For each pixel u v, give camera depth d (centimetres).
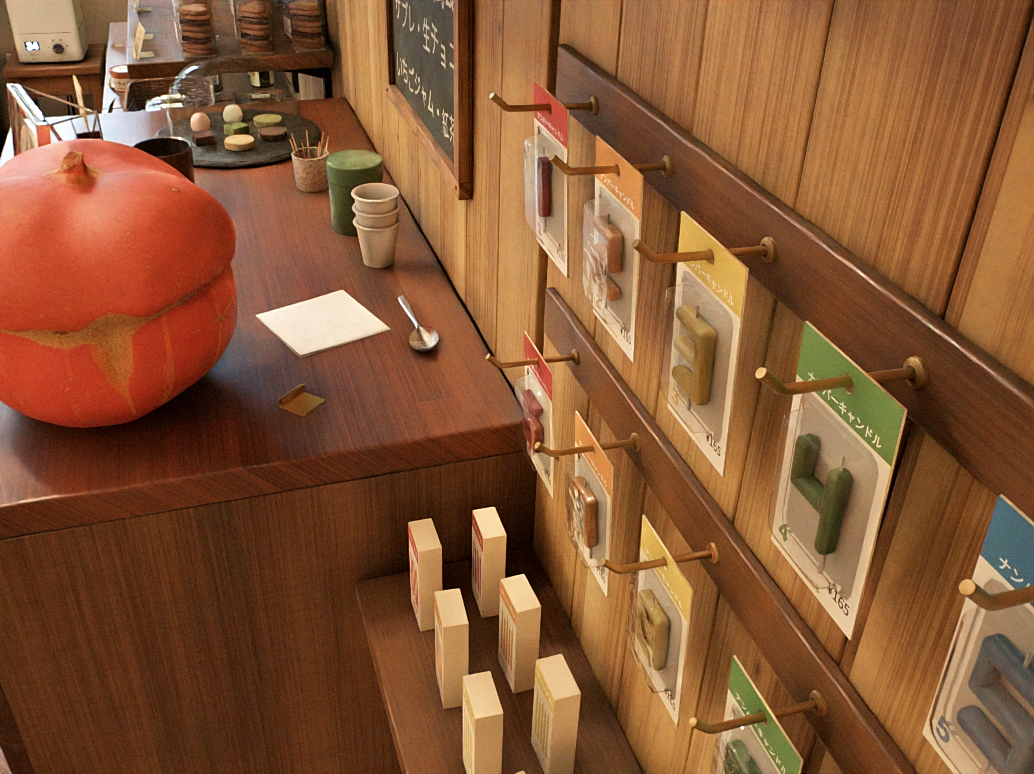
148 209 76.7
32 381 76.1
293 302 104.1
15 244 72.1
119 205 76.4
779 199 45.5
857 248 40.5
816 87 41.8
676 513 59.7
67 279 72.8
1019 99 31.4
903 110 36.7
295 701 96.8
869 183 39.2
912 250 37.3
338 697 98.4
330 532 87.0
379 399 89.5
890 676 42.5
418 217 120.9
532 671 79.0
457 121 91.1
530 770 73.8
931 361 36.0
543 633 85.3
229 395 89.3
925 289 37.0
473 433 86.1
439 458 86.4
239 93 239.2
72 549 79.7
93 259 73.8
